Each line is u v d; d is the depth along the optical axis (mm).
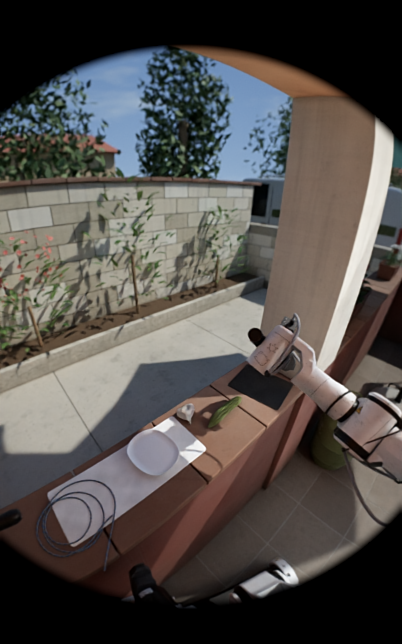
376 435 435
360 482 1481
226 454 768
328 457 1503
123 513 606
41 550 501
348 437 456
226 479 875
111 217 2721
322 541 1188
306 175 753
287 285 946
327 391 512
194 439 814
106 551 523
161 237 3267
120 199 2703
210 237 3863
